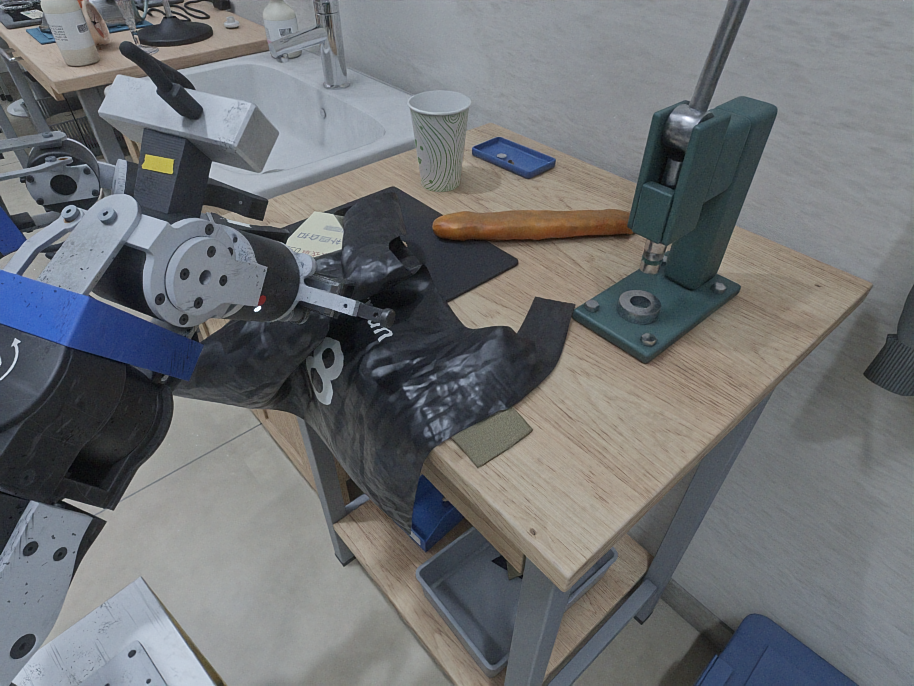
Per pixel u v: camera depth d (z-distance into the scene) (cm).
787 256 65.3
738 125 45.4
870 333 66.1
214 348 53.9
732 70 64.9
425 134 71.2
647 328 54.0
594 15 74.7
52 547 23.8
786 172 65.3
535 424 47.1
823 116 60.1
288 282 36.6
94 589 123.0
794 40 59.0
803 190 64.8
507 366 49.0
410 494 51.3
